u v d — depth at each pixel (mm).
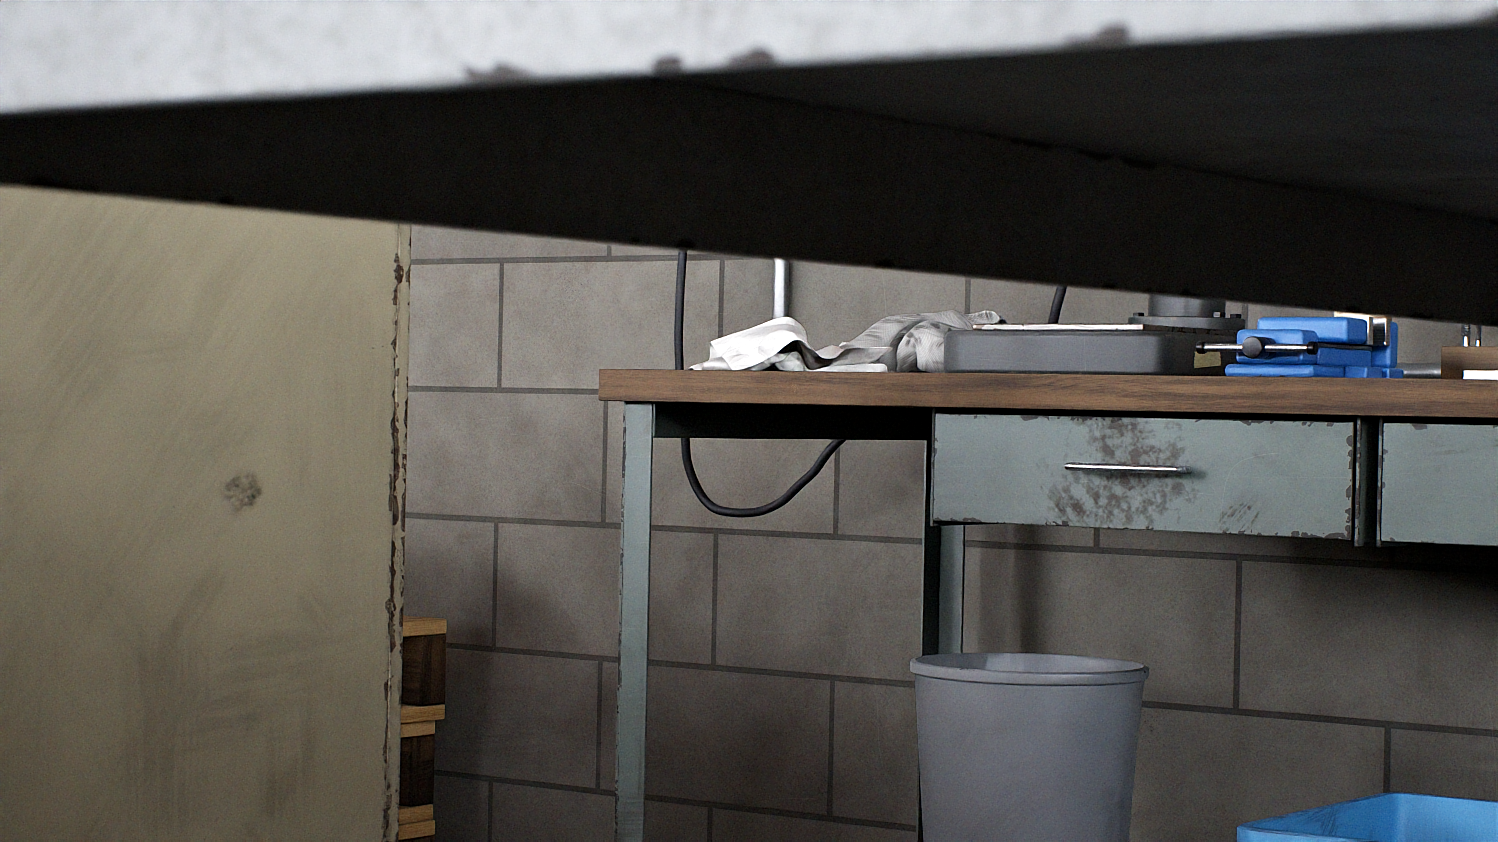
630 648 3406
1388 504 2870
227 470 1998
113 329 1913
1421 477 2851
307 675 2063
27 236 1855
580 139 705
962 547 3945
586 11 359
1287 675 3777
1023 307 4006
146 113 594
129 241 1923
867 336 3677
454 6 372
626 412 3413
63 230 1878
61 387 1879
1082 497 3065
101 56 409
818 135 785
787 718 4225
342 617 2090
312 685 2068
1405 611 3685
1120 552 3917
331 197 637
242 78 393
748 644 4266
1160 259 941
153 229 1939
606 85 713
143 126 594
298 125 629
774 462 4242
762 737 4250
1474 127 809
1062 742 3370
